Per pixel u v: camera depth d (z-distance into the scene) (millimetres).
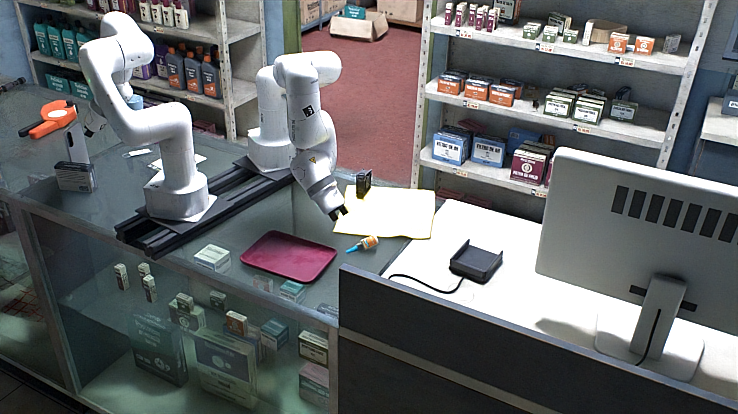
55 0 3822
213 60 3541
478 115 3183
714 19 2516
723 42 2537
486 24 2682
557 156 1163
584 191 1176
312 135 1504
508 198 3315
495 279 1489
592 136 2952
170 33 3452
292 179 1848
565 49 2484
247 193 1717
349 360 1376
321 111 1552
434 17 2809
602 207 1177
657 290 1187
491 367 1186
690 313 1217
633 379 1047
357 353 1353
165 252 1531
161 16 3489
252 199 1737
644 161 2889
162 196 1557
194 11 3665
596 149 2971
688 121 2734
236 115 3982
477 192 3389
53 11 4257
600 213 1187
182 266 1518
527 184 2856
